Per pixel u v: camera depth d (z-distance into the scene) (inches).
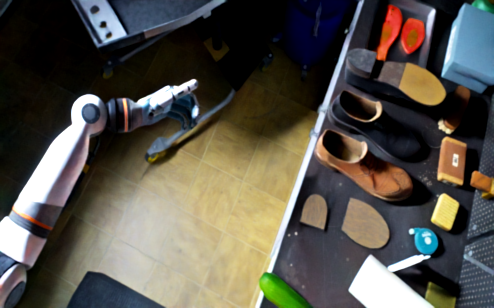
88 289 67.79
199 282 69.09
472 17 44.86
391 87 41.23
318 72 84.52
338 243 38.58
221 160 76.92
